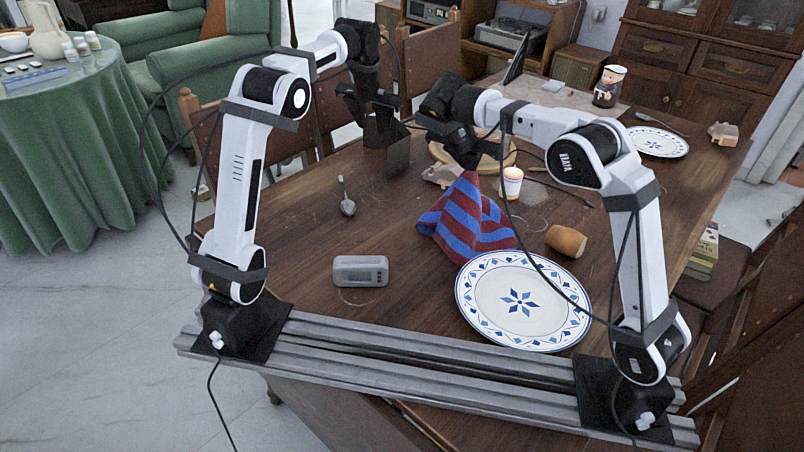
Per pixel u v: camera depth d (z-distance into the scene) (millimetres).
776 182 2656
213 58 2341
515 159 1304
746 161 2609
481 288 905
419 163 1272
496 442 673
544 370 724
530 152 1338
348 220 1066
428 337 767
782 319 790
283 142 1329
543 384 735
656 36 2297
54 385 1531
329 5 5370
